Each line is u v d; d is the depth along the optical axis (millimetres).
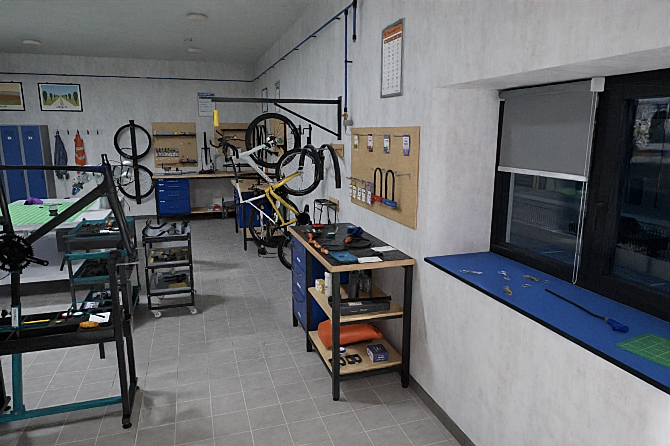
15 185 7633
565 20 1639
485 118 2680
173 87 8542
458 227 2767
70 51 7537
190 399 2892
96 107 8213
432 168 2635
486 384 2231
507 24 1932
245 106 9009
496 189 2765
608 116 1975
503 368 2097
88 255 2570
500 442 2152
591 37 1540
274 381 3101
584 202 2108
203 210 8654
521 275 2388
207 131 8878
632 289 1916
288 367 3285
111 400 2760
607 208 2008
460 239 2788
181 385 3051
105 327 2537
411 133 2795
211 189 9110
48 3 4708
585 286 2174
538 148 2383
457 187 2711
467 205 2756
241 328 3934
